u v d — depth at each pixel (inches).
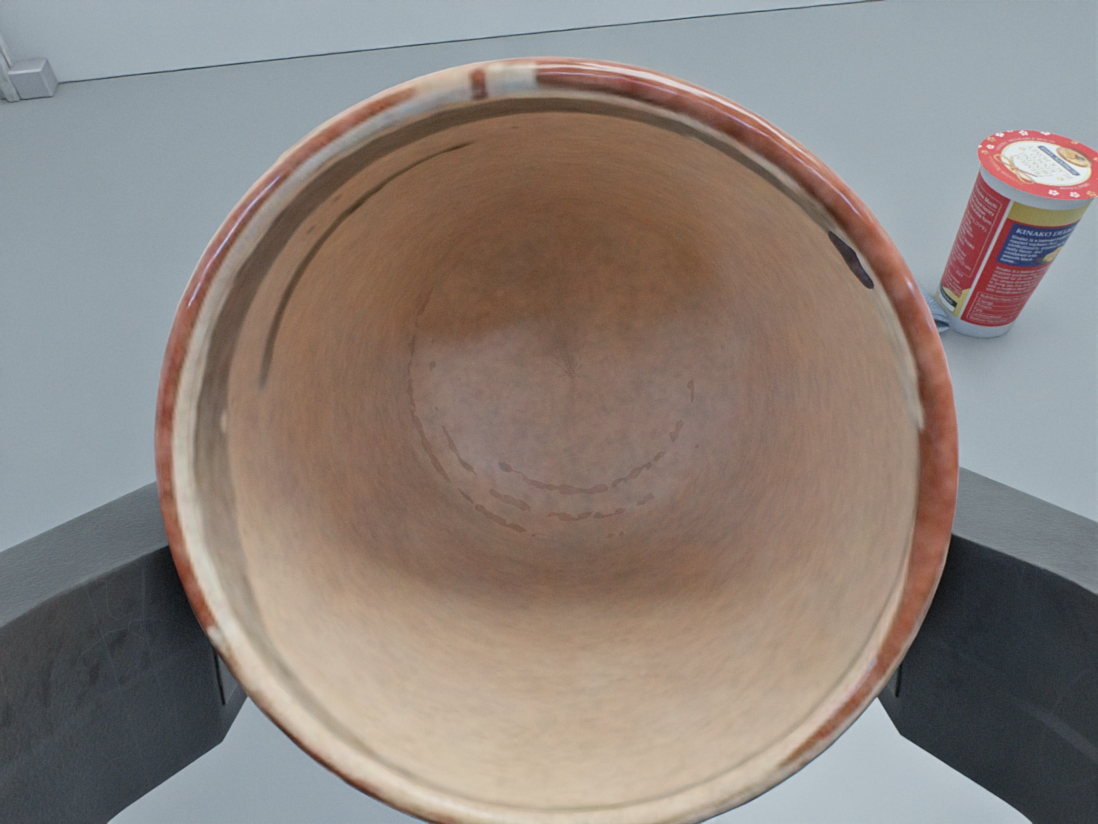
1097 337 20.07
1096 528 3.09
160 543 3.21
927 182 24.75
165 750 3.31
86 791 3.02
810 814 12.99
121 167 26.59
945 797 13.09
